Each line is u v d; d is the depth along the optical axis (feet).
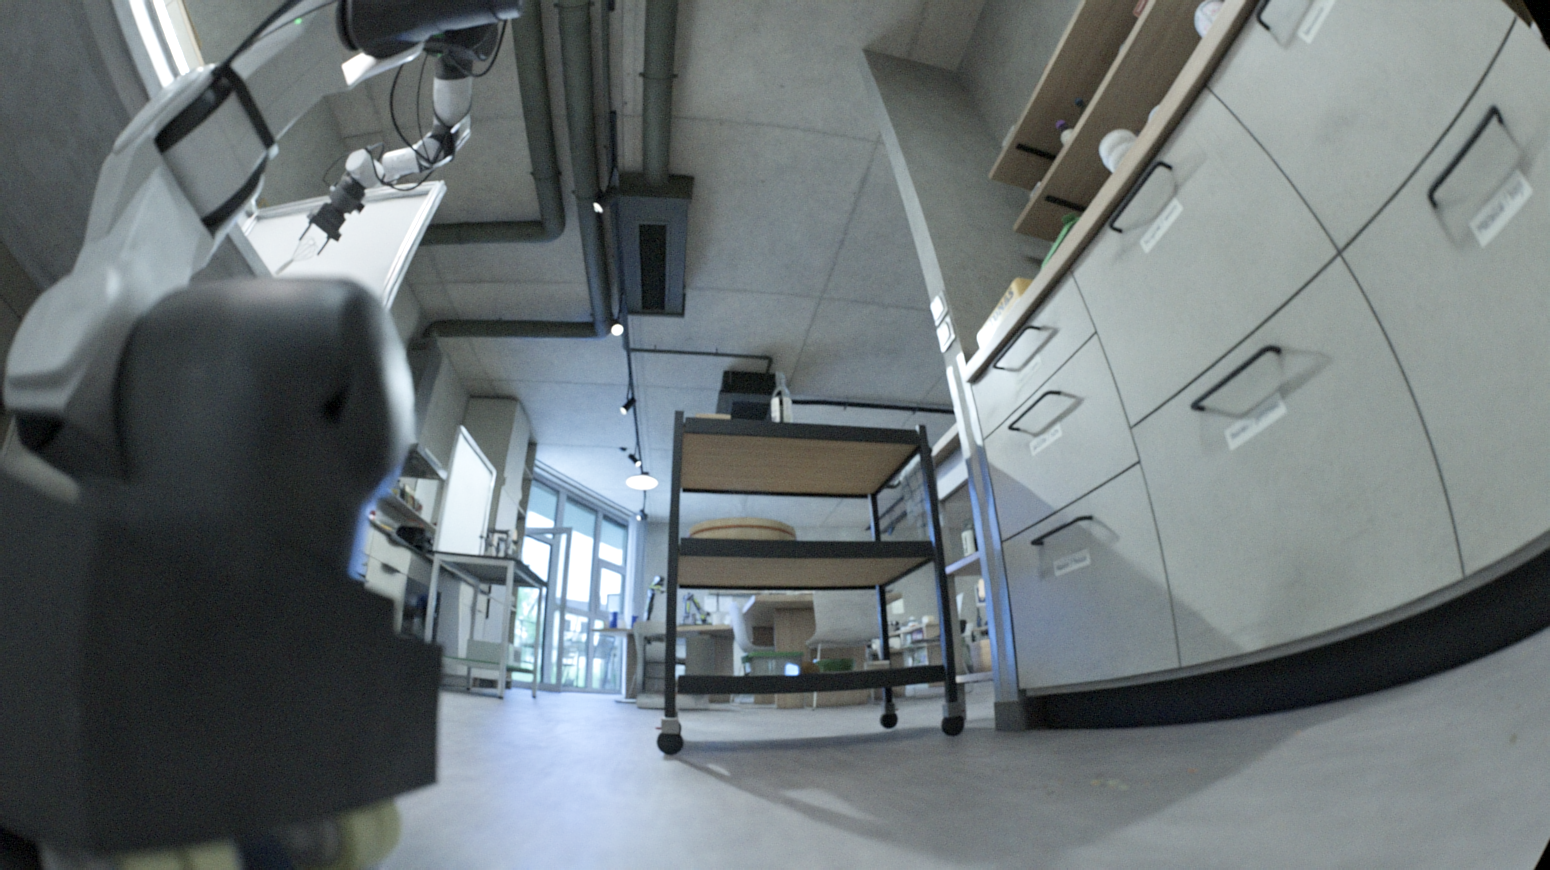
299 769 0.480
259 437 0.567
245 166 1.199
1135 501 2.462
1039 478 3.383
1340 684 1.164
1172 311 2.190
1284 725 1.229
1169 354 2.230
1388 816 0.308
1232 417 1.825
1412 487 0.880
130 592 0.253
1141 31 2.938
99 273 0.460
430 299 12.965
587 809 1.669
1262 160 1.459
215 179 1.090
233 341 0.564
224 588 0.405
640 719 7.227
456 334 13.513
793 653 4.039
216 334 0.552
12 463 1.215
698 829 1.507
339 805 0.551
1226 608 1.757
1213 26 1.427
